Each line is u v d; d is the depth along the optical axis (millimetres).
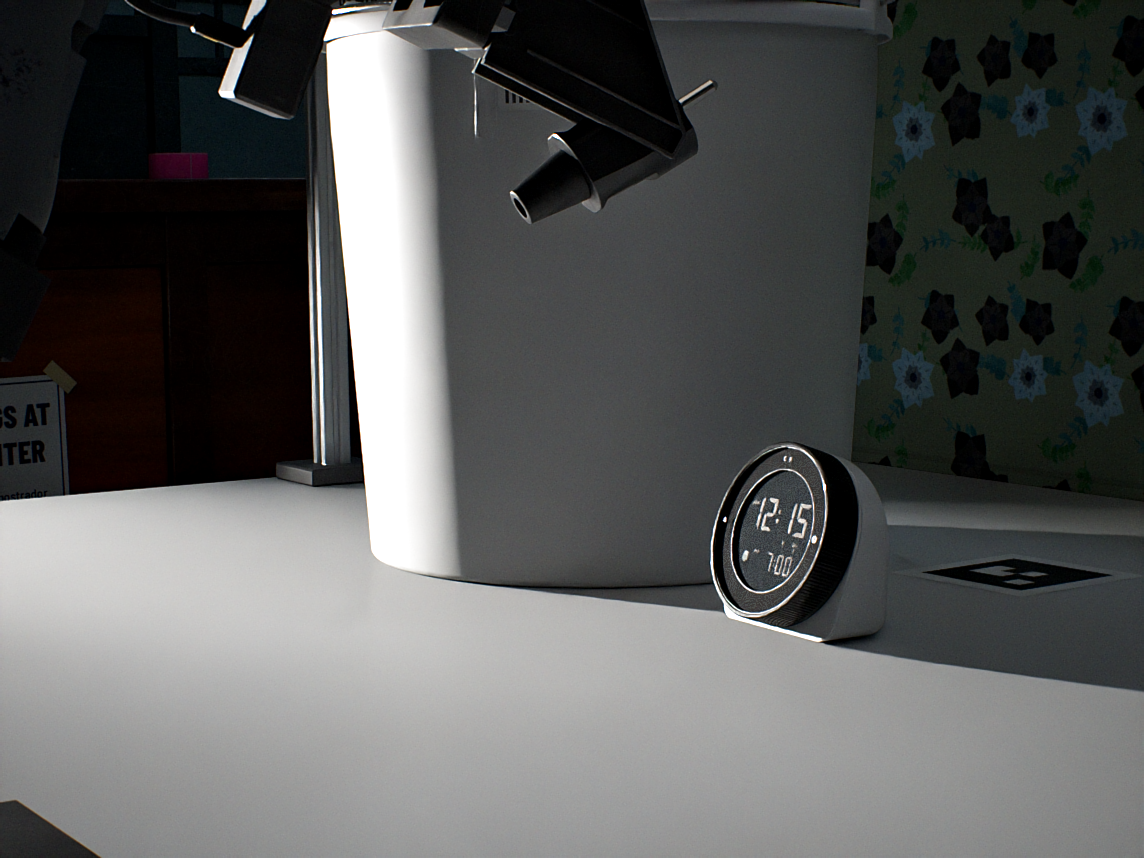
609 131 778
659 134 777
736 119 1016
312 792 684
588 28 763
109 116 2969
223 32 749
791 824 641
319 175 1453
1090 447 1358
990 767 702
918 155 1473
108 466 2835
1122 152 1319
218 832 641
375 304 1084
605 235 1012
